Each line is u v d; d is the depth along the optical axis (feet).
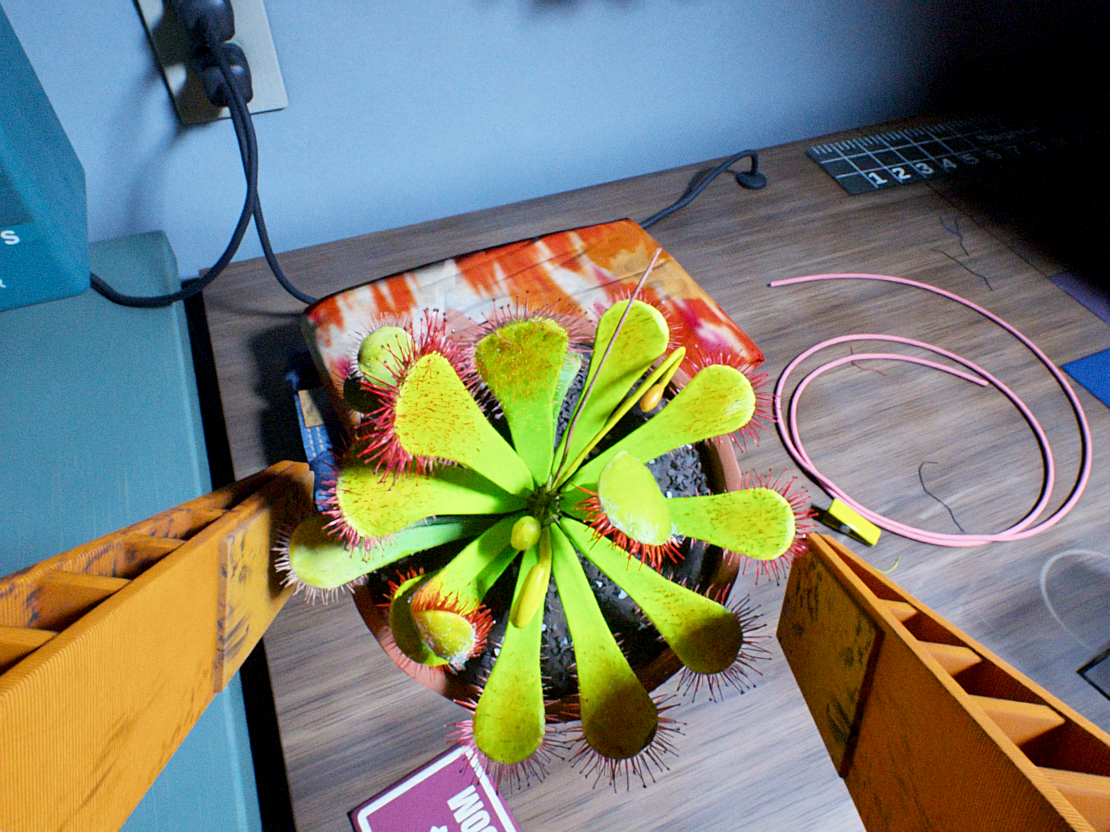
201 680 0.287
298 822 1.084
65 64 1.518
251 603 0.319
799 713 1.201
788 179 2.196
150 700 0.249
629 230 1.693
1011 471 1.524
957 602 1.334
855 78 2.342
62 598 0.236
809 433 1.576
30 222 1.045
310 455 1.379
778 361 1.711
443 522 0.361
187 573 0.263
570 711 0.368
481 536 0.350
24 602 0.233
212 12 1.438
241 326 1.742
